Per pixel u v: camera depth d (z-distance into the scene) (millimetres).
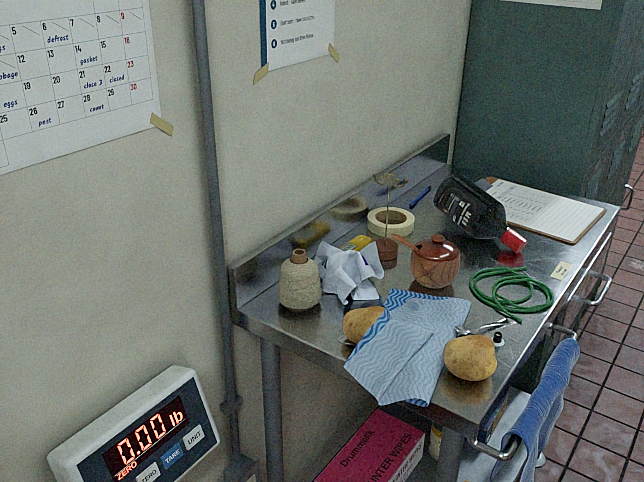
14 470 856
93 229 845
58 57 729
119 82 809
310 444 1628
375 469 1536
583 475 1916
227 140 1015
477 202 1340
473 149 1806
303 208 1264
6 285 762
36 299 803
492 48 1656
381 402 963
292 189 1211
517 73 1643
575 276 1256
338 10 1162
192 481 1224
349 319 1038
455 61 1671
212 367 1166
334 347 1048
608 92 1580
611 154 1912
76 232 824
